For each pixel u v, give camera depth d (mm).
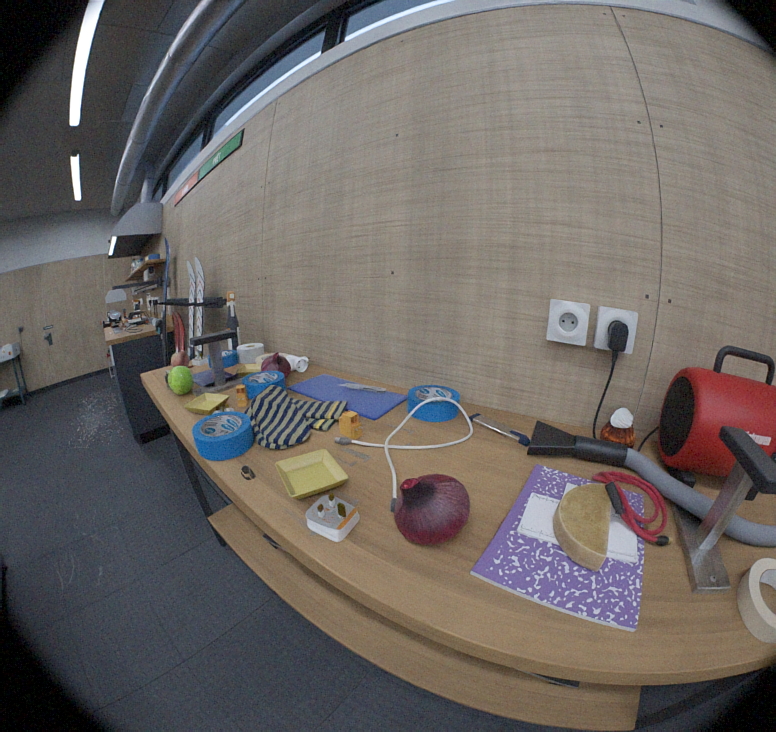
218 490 1284
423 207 607
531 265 523
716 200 268
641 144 325
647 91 263
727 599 91
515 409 609
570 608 170
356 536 285
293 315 921
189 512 1141
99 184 1679
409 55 491
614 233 418
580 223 449
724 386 246
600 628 142
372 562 250
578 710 248
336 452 451
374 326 755
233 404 592
